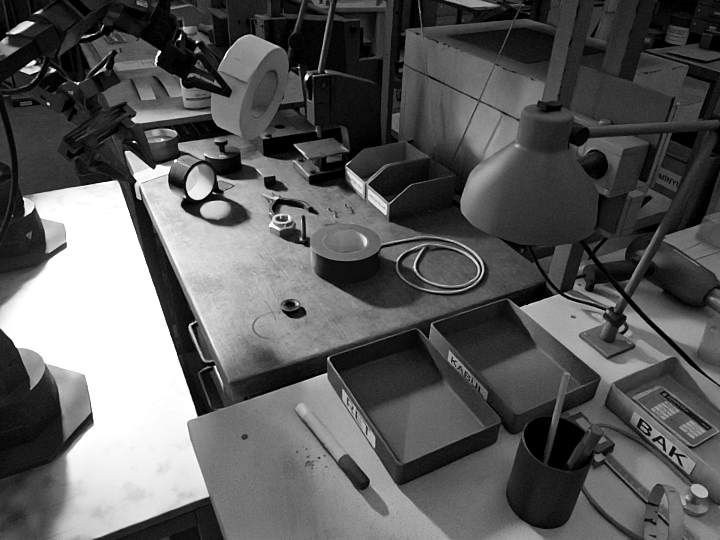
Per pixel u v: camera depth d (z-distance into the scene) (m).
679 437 0.734
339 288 0.996
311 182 1.328
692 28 5.465
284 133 1.466
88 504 0.712
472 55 1.200
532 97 1.076
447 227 1.181
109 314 1.019
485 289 1.005
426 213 1.228
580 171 0.598
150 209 1.215
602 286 1.109
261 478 0.678
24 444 0.773
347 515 0.642
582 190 0.588
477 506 0.655
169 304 1.900
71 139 0.898
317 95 1.254
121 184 2.058
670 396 0.792
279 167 1.401
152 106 1.594
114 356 0.931
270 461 0.698
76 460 0.765
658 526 0.640
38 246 1.179
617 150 0.757
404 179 1.282
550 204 0.573
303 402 0.759
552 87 0.988
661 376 0.829
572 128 0.609
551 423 0.634
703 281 1.020
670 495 0.579
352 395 0.737
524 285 1.018
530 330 0.885
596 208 0.612
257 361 0.841
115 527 0.688
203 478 0.713
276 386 0.896
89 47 2.105
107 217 1.303
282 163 1.421
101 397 0.858
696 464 0.674
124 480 0.742
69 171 3.309
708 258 1.204
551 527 0.632
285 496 0.659
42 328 0.983
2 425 0.743
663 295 1.090
